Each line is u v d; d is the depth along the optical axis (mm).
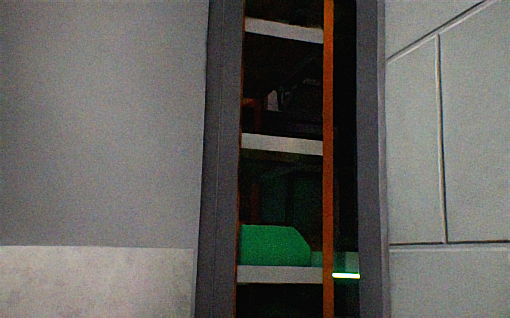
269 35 1968
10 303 1368
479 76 555
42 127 1458
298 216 4118
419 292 613
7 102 1445
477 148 548
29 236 1405
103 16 1556
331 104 1905
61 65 1499
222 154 1629
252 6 2623
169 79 1578
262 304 3159
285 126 2702
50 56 1496
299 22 2703
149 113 1545
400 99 678
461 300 553
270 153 2035
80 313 1407
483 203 535
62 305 1399
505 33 530
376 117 702
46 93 1476
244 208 3994
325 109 1894
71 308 1403
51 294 1396
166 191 1520
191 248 1513
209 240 1585
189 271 1500
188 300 1487
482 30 558
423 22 650
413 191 637
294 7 2655
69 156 1464
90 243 1442
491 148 531
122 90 1534
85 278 1424
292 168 2179
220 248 1579
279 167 2310
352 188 4303
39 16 1506
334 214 2699
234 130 1654
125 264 1456
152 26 1591
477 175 545
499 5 541
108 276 1440
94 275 1431
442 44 613
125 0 1582
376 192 686
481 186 539
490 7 552
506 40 528
